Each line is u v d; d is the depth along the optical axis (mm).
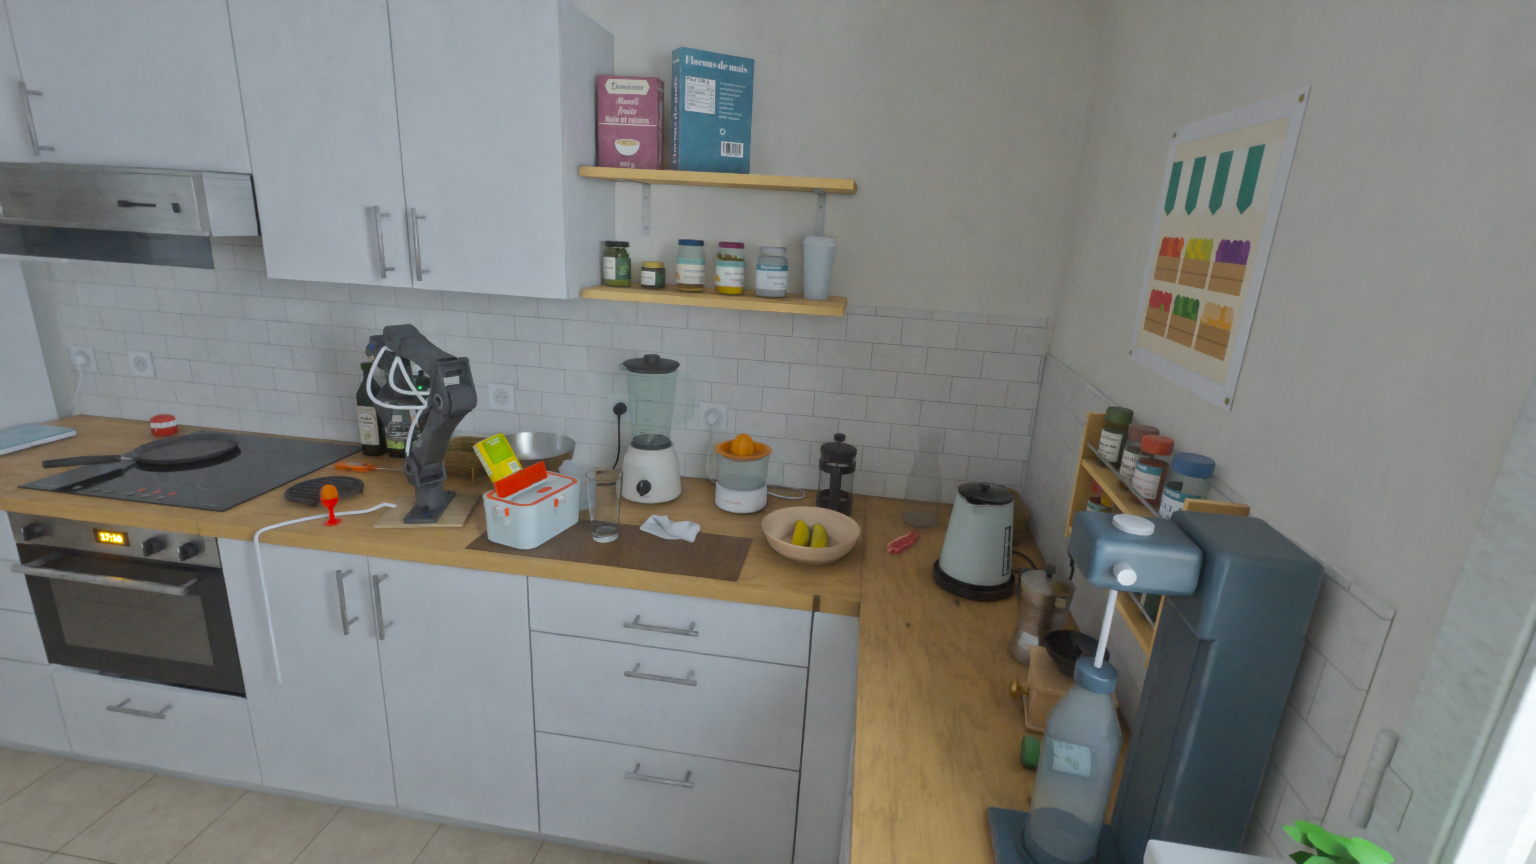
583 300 2027
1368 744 648
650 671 1635
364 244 1725
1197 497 931
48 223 1674
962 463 1998
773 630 1558
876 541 1769
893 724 1125
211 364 2264
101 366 2327
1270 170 896
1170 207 1190
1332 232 766
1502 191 562
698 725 1658
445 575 1644
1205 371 1017
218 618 1780
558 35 1529
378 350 1748
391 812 1973
